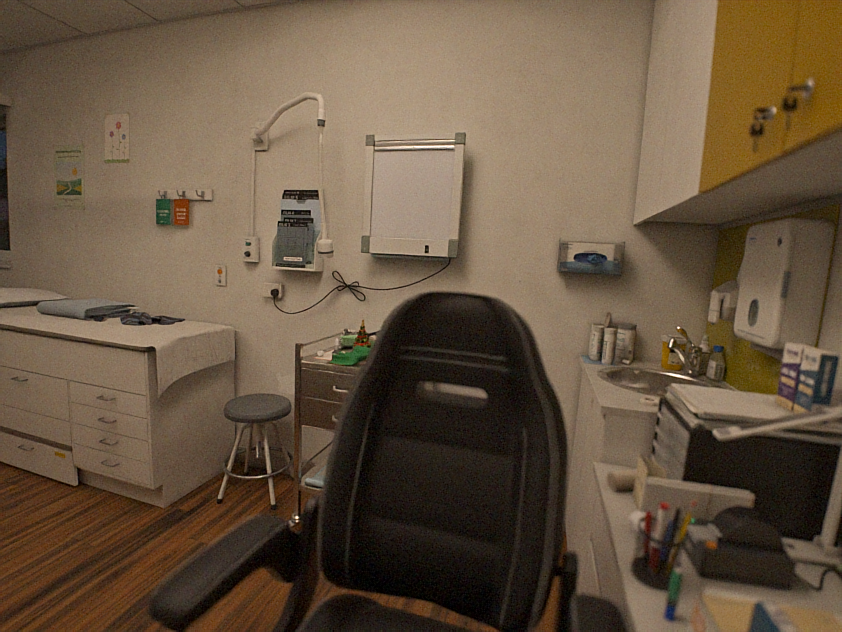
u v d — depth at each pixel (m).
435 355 0.906
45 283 2.861
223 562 0.664
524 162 1.918
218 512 2.040
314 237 2.212
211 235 2.426
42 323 2.119
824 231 1.018
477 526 0.829
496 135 1.938
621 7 1.738
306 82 2.163
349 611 0.863
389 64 2.036
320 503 0.861
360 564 0.868
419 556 0.841
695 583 0.750
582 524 1.447
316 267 2.175
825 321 1.028
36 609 1.383
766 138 0.712
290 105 2.004
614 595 0.887
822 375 0.852
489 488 0.842
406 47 2.004
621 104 1.783
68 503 2.000
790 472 0.867
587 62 1.800
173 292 2.549
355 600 0.892
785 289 1.047
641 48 1.736
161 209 2.461
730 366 1.524
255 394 2.303
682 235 1.776
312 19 2.117
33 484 2.129
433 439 0.901
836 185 0.910
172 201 2.478
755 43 0.770
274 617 1.457
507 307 0.838
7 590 1.446
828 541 0.810
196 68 2.335
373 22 2.034
